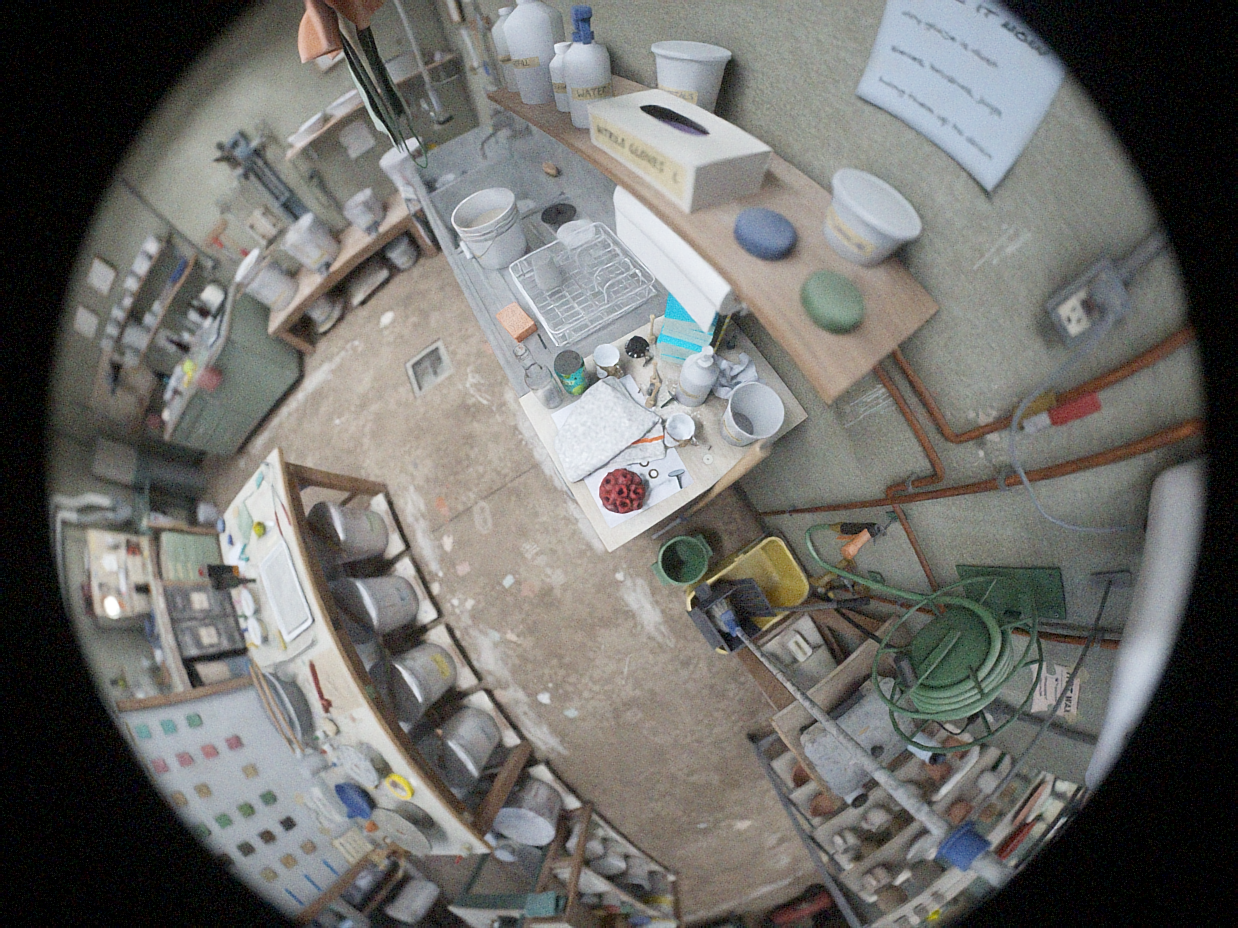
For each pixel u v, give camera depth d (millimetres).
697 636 1452
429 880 879
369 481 1548
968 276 243
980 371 291
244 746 364
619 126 312
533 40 296
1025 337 203
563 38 317
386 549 1498
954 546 455
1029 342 200
